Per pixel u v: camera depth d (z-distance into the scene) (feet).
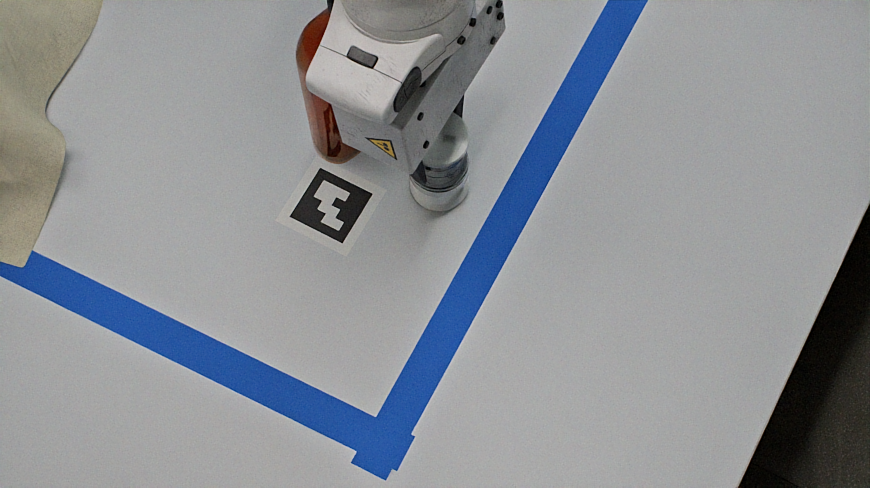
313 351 4.168
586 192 4.337
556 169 4.363
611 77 4.469
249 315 4.206
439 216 4.311
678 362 4.155
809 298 4.221
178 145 4.392
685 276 4.245
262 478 4.041
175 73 4.476
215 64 4.487
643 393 4.123
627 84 4.461
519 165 4.367
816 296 4.223
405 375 4.142
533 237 4.288
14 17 4.354
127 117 4.425
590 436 4.081
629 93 4.450
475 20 3.530
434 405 4.112
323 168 4.365
